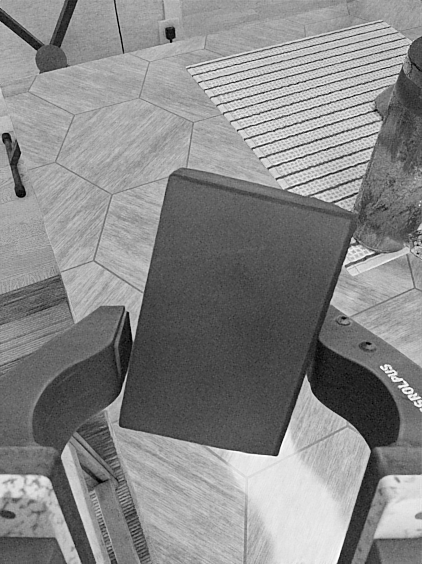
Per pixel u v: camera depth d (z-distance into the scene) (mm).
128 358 142
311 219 110
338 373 121
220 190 108
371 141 628
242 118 658
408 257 512
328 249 112
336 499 366
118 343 128
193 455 386
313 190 571
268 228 110
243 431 126
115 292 483
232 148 622
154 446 390
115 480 981
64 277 494
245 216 109
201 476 376
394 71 734
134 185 579
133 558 827
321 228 110
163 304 116
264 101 683
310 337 119
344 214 110
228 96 690
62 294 1331
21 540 78
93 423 1110
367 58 757
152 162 605
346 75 726
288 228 110
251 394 123
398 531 76
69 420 121
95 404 127
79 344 123
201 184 107
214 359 120
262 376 121
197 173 134
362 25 825
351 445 391
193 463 382
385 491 73
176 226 110
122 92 700
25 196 1574
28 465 77
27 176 1633
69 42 1625
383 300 478
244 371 121
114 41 1690
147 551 952
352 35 803
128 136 637
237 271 113
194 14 2365
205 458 385
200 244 111
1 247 1440
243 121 653
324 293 115
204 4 2433
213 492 369
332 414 407
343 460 384
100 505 879
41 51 1354
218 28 2276
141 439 394
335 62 749
